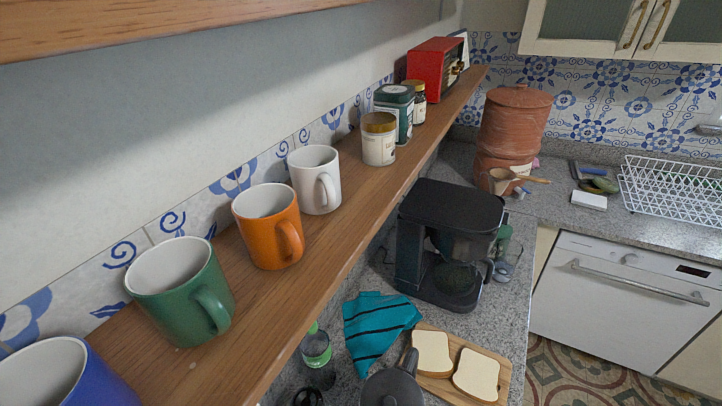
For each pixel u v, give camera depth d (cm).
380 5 78.2
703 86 128.8
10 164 26.6
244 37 44.6
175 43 36.3
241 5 18.3
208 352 32.7
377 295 99.0
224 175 47.3
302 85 58.6
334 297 90.7
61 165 29.7
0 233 27.1
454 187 88.5
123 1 13.2
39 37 11.2
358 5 69.2
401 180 58.8
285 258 40.6
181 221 42.6
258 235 37.5
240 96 46.4
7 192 26.9
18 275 28.8
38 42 11.3
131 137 34.5
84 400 22.0
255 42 46.5
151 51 34.3
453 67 96.9
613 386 155.6
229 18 17.8
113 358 32.6
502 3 145.0
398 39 93.1
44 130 28.0
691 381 140.2
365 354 82.3
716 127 132.1
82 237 32.6
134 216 36.9
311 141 65.5
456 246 78.8
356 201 53.9
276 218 36.8
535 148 126.2
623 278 123.9
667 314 128.5
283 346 32.9
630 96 141.5
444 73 90.5
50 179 29.2
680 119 137.7
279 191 42.9
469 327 89.1
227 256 44.2
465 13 153.9
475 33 156.5
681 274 117.2
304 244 43.8
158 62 35.2
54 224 30.3
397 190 56.1
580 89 148.8
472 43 159.5
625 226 120.9
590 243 127.2
